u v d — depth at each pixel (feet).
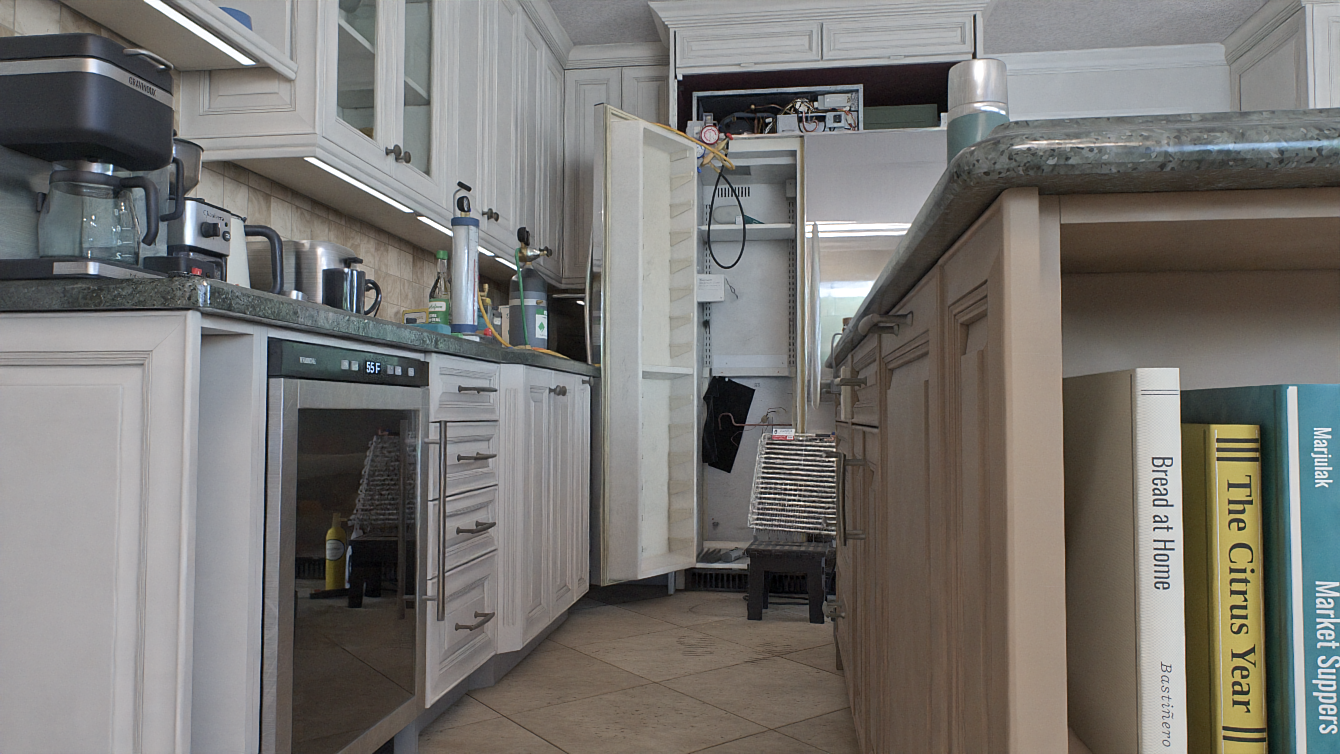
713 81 12.598
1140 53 13.633
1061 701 1.770
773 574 12.029
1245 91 13.109
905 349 3.349
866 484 5.063
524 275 10.324
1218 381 2.379
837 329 11.892
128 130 4.247
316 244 6.228
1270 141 1.599
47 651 3.876
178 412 3.849
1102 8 12.313
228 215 5.402
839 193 11.962
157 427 3.850
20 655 3.893
